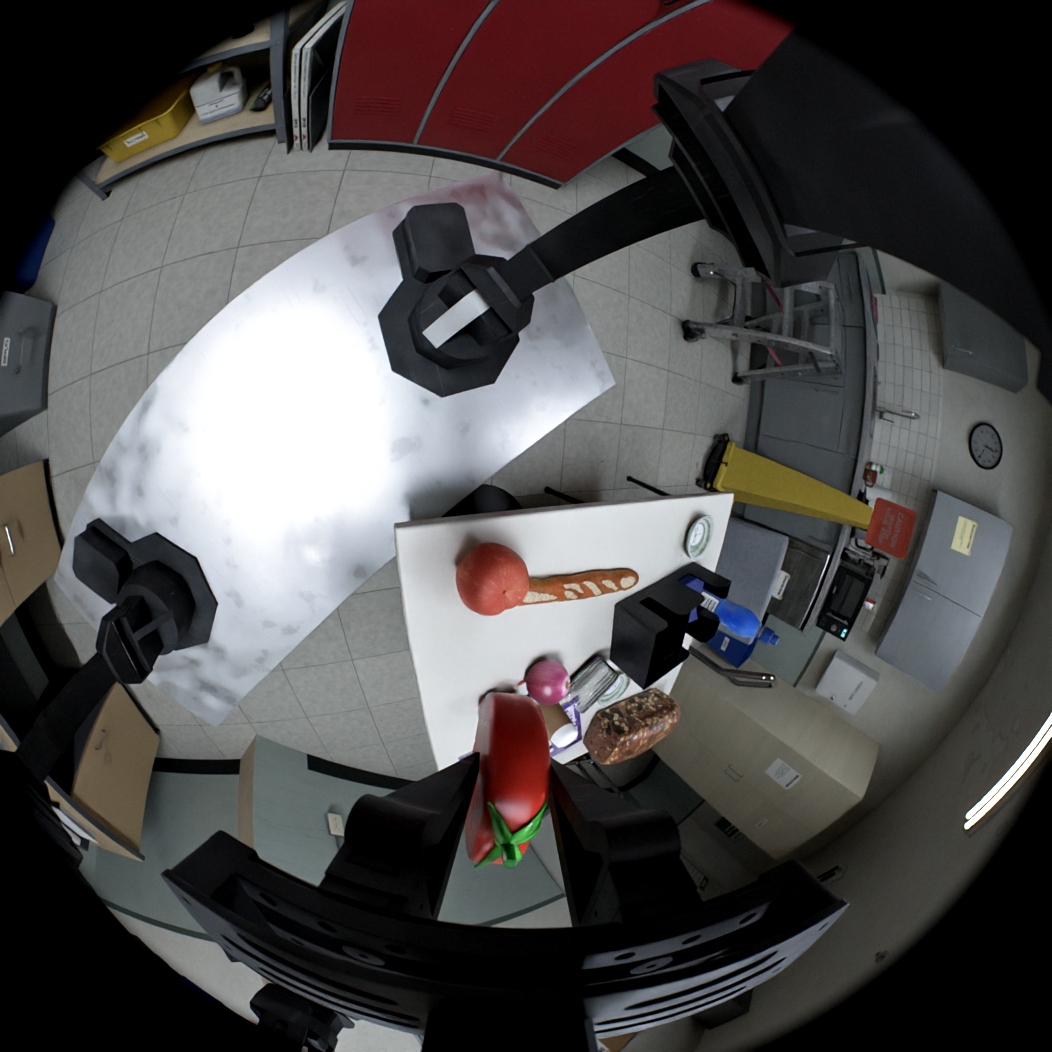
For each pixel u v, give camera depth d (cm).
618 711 68.5
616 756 61.2
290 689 102.8
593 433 132.9
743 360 172.3
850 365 110.9
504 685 50.4
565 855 7.3
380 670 121.1
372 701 123.8
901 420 112.9
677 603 53.7
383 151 53.0
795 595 163.3
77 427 31.6
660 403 146.1
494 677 48.6
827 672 166.7
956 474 79.0
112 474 21.2
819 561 147.7
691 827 276.8
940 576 83.3
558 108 38.1
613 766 293.8
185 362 24.3
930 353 75.9
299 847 64.8
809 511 130.8
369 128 38.7
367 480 43.9
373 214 29.2
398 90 25.5
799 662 201.3
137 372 43.6
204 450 30.0
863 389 107.8
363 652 114.9
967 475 70.4
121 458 21.7
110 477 21.0
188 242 35.7
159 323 42.6
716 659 251.7
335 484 41.7
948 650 70.7
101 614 22.2
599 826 5.9
